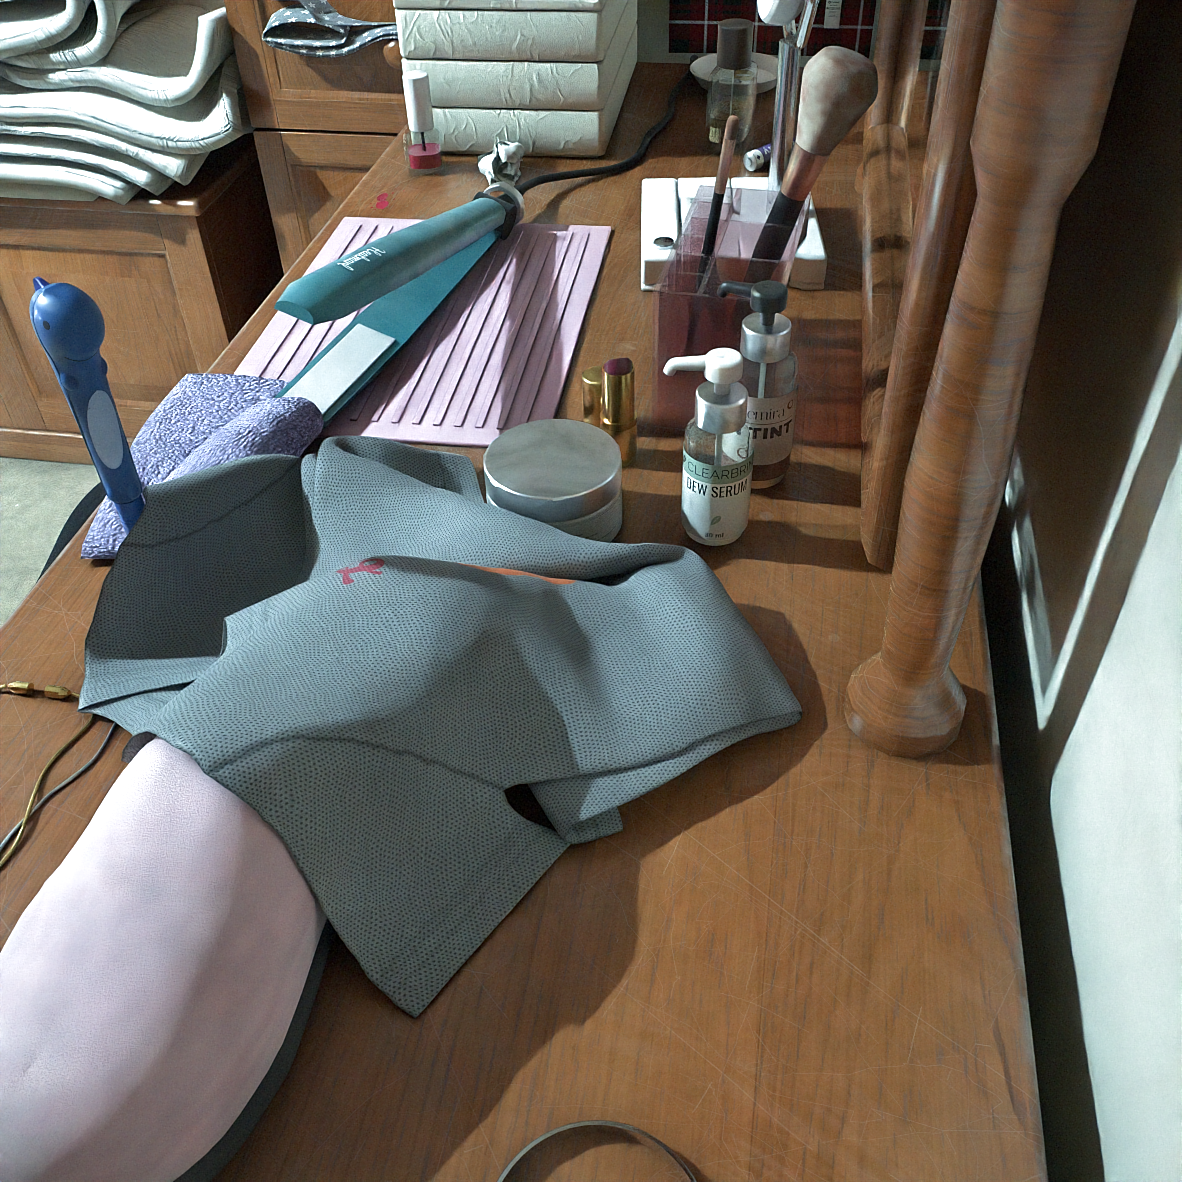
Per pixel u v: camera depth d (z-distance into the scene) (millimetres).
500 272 773
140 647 511
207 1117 329
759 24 1701
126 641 509
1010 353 347
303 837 364
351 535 543
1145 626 367
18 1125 310
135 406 1856
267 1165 347
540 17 856
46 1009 327
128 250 1663
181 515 507
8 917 414
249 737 364
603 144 915
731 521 542
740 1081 362
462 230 723
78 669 507
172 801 358
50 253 1697
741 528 550
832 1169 342
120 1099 316
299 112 1515
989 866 419
